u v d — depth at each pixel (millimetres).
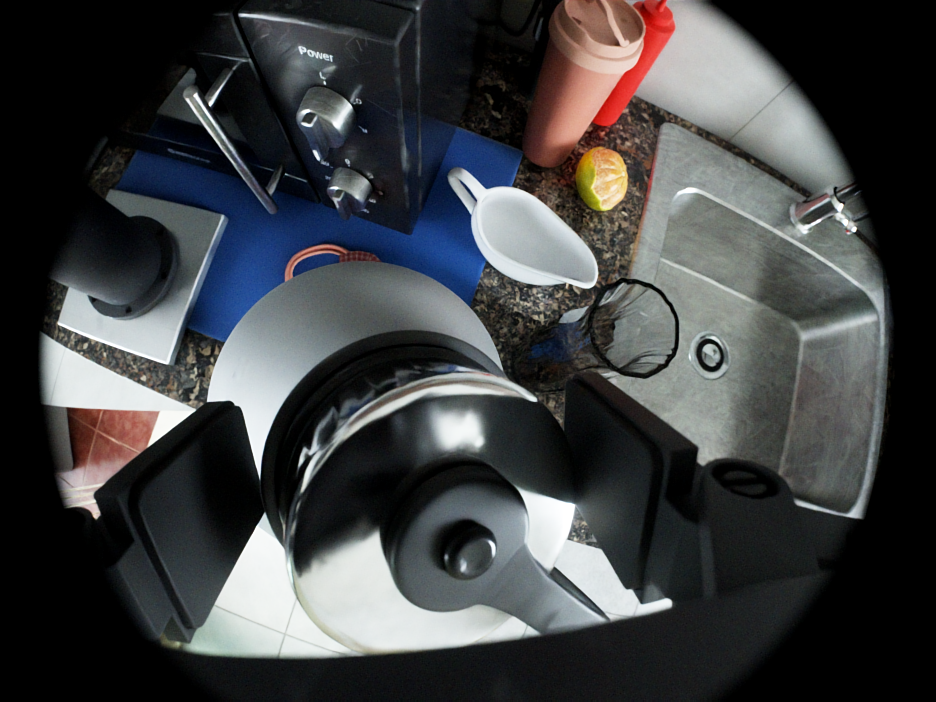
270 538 1202
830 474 542
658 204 489
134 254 342
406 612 73
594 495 78
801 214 497
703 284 674
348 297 124
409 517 65
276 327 117
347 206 343
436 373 71
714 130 518
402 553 64
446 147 434
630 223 482
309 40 199
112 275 325
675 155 505
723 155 516
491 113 484
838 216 459
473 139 471
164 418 1187
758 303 682
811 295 600
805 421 626
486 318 443
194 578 59
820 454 574
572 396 87
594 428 76
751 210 508
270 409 108
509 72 497
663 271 668
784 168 521
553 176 480
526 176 475
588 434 79
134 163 420
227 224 424
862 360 541
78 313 375
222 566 68
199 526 63
